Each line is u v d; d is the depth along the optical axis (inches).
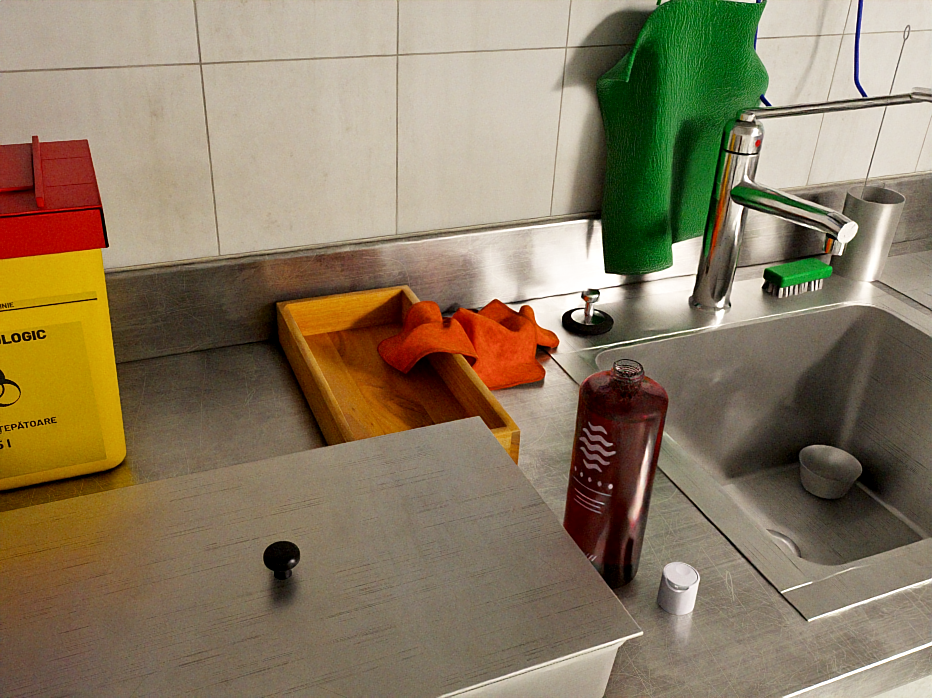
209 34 34.36
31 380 29.07
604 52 41.25
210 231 37.99
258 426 34.75
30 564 23.93
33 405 29.53
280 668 21.36
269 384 37.35
